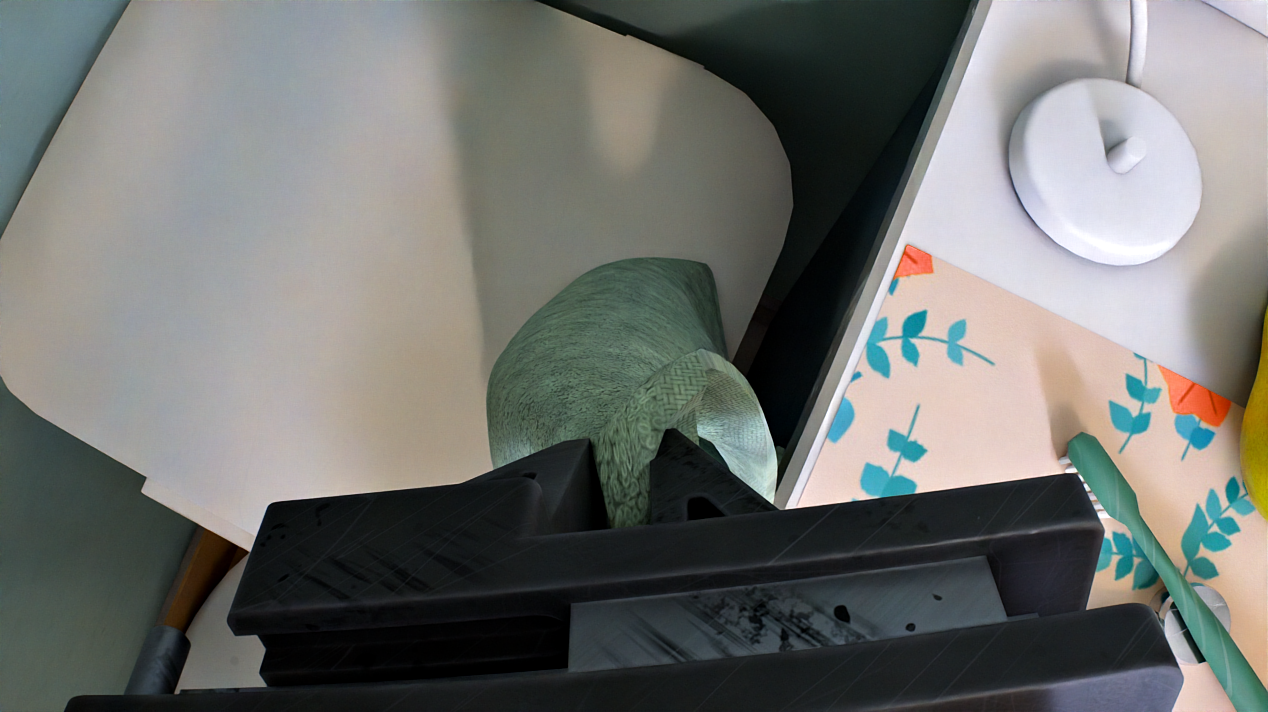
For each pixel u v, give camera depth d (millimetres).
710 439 203
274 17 566
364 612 95
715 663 84
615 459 144
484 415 531
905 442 308
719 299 543
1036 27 329
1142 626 79
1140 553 302
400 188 549
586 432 164
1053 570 93
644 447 144
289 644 103
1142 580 301
